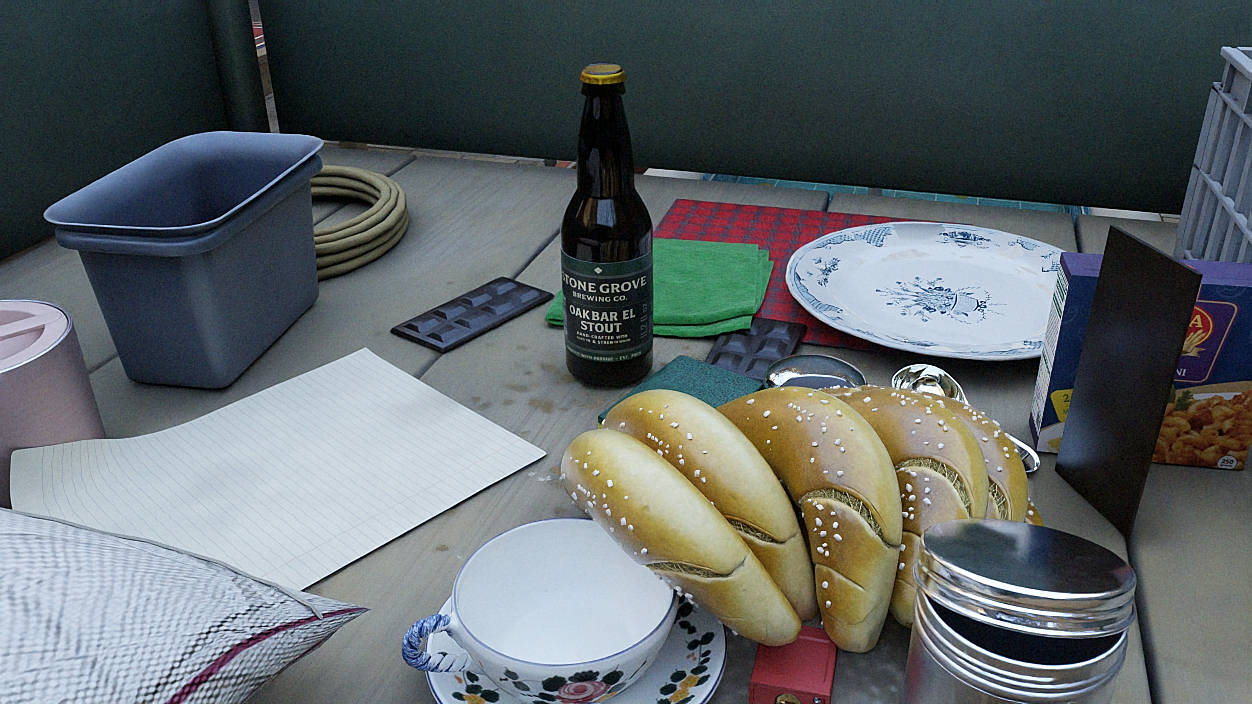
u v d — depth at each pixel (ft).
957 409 1.978
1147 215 6.817
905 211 3.646
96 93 3.589
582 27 3.846
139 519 2.149
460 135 4.189
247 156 2.928
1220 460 2.259
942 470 1.731
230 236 2.444
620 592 1.839
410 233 3.520
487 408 2.531
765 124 3.809
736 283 3.056
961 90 3.559
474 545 2.078
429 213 3.681
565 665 1.540
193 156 2.909
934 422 1.792
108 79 3.632
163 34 3.855
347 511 2.166
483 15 3.936
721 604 1.603
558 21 3.862
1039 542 1.507
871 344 2.776
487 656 1.573
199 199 2.927
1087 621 1.338
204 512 2.168
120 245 2.362
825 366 2.364
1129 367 2.003
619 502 1.622
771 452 1.814
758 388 2.387
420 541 2.090
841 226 3.507
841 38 3.598
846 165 3.790
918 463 1.755
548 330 2.887
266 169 2.928
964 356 2.553
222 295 2.513
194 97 4.056
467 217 3.643
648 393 1.894
